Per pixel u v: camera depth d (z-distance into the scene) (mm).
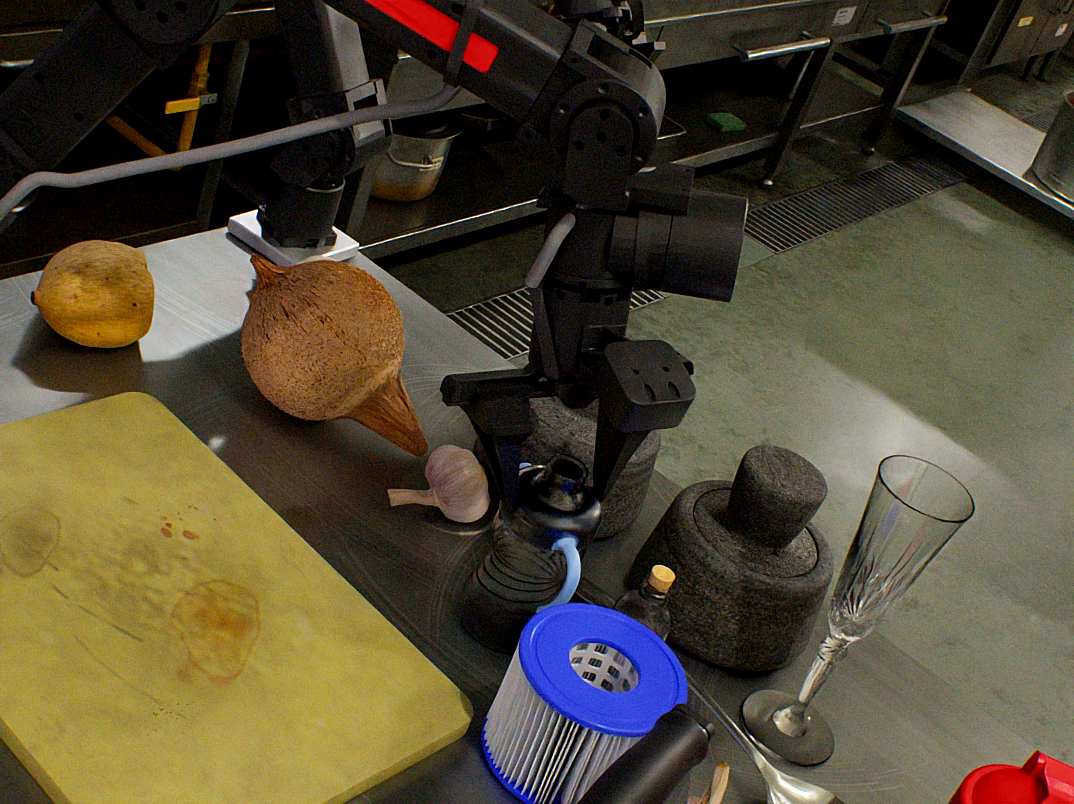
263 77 3734
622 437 977
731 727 1005
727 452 3113
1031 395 3786
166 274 1268
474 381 913
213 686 898
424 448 1158
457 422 1227
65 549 951
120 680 880
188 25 844
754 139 4131
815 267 4001
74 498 992
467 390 914
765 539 1065
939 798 1043
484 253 3480
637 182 877
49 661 875
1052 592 3072
